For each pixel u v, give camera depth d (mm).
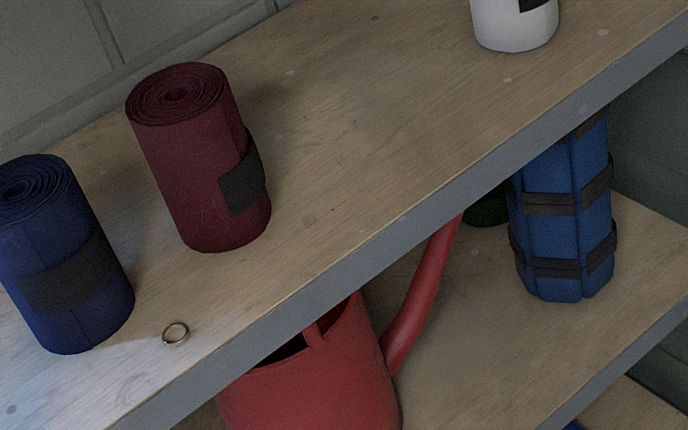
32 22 1005
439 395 1242
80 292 784
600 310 1288
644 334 1247
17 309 879
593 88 957
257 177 858
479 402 1221
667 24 991
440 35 1062
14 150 1052
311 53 1092
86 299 791
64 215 755
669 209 1436
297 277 832
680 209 1416
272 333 823
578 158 1145
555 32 1020
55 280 767
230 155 823
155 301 848
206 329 810
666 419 1638
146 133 796
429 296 1208
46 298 775
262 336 817
